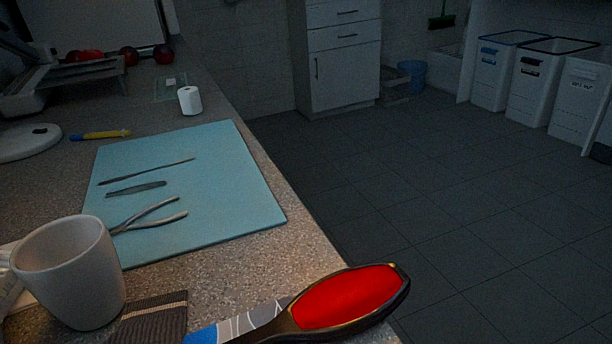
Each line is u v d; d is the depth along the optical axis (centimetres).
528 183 202.9
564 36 269.8
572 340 125.1
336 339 33.6
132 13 145.0
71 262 32.2
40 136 77.3
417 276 153.8
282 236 47.7
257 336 33.2
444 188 205.2
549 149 231.5
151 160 67.5
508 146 238.8
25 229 53.5
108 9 141.4
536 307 136.9
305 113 305.0
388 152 244.9
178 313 38.0
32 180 66.0
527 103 254.9
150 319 37.4
